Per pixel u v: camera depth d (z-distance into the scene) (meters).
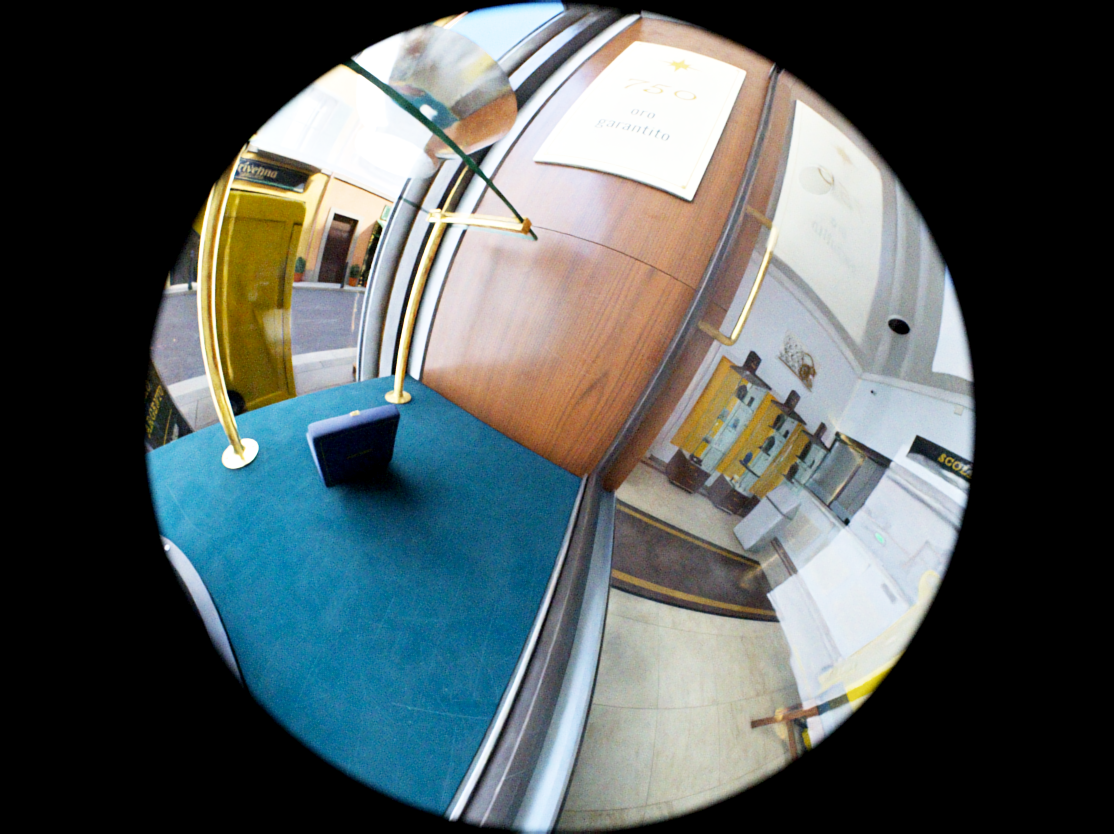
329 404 0.227
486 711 0.058
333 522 0.122
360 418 0.137
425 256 0.232
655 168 0.176
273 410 0.143
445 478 0.252
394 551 0.142
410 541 0.159
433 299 0.360
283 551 0.066
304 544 0.086
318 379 1.077
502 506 0.258
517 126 0.183
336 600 0.074
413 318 0.280
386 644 0.072
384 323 0.417
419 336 0.397
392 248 0.316
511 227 0.195
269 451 0.110
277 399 0.635
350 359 1.542
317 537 0.100
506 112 0.065
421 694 0.052
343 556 0.106
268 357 0.510
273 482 0.096
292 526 0.088
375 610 0.089
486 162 0.231
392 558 0.135
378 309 0.384
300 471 0.129
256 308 0.326
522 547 0.217
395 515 0.172
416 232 0.270
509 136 0.197
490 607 0.142
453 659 0.088
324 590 0.073
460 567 0.164
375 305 0.369
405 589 0.119
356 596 0.088
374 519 0.154
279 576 0.050
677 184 0.179
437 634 0.100
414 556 0.149
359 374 0.446
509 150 0.219
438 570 0.151
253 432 0.101
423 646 0.086
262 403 0.534
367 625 0.075
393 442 0.192
